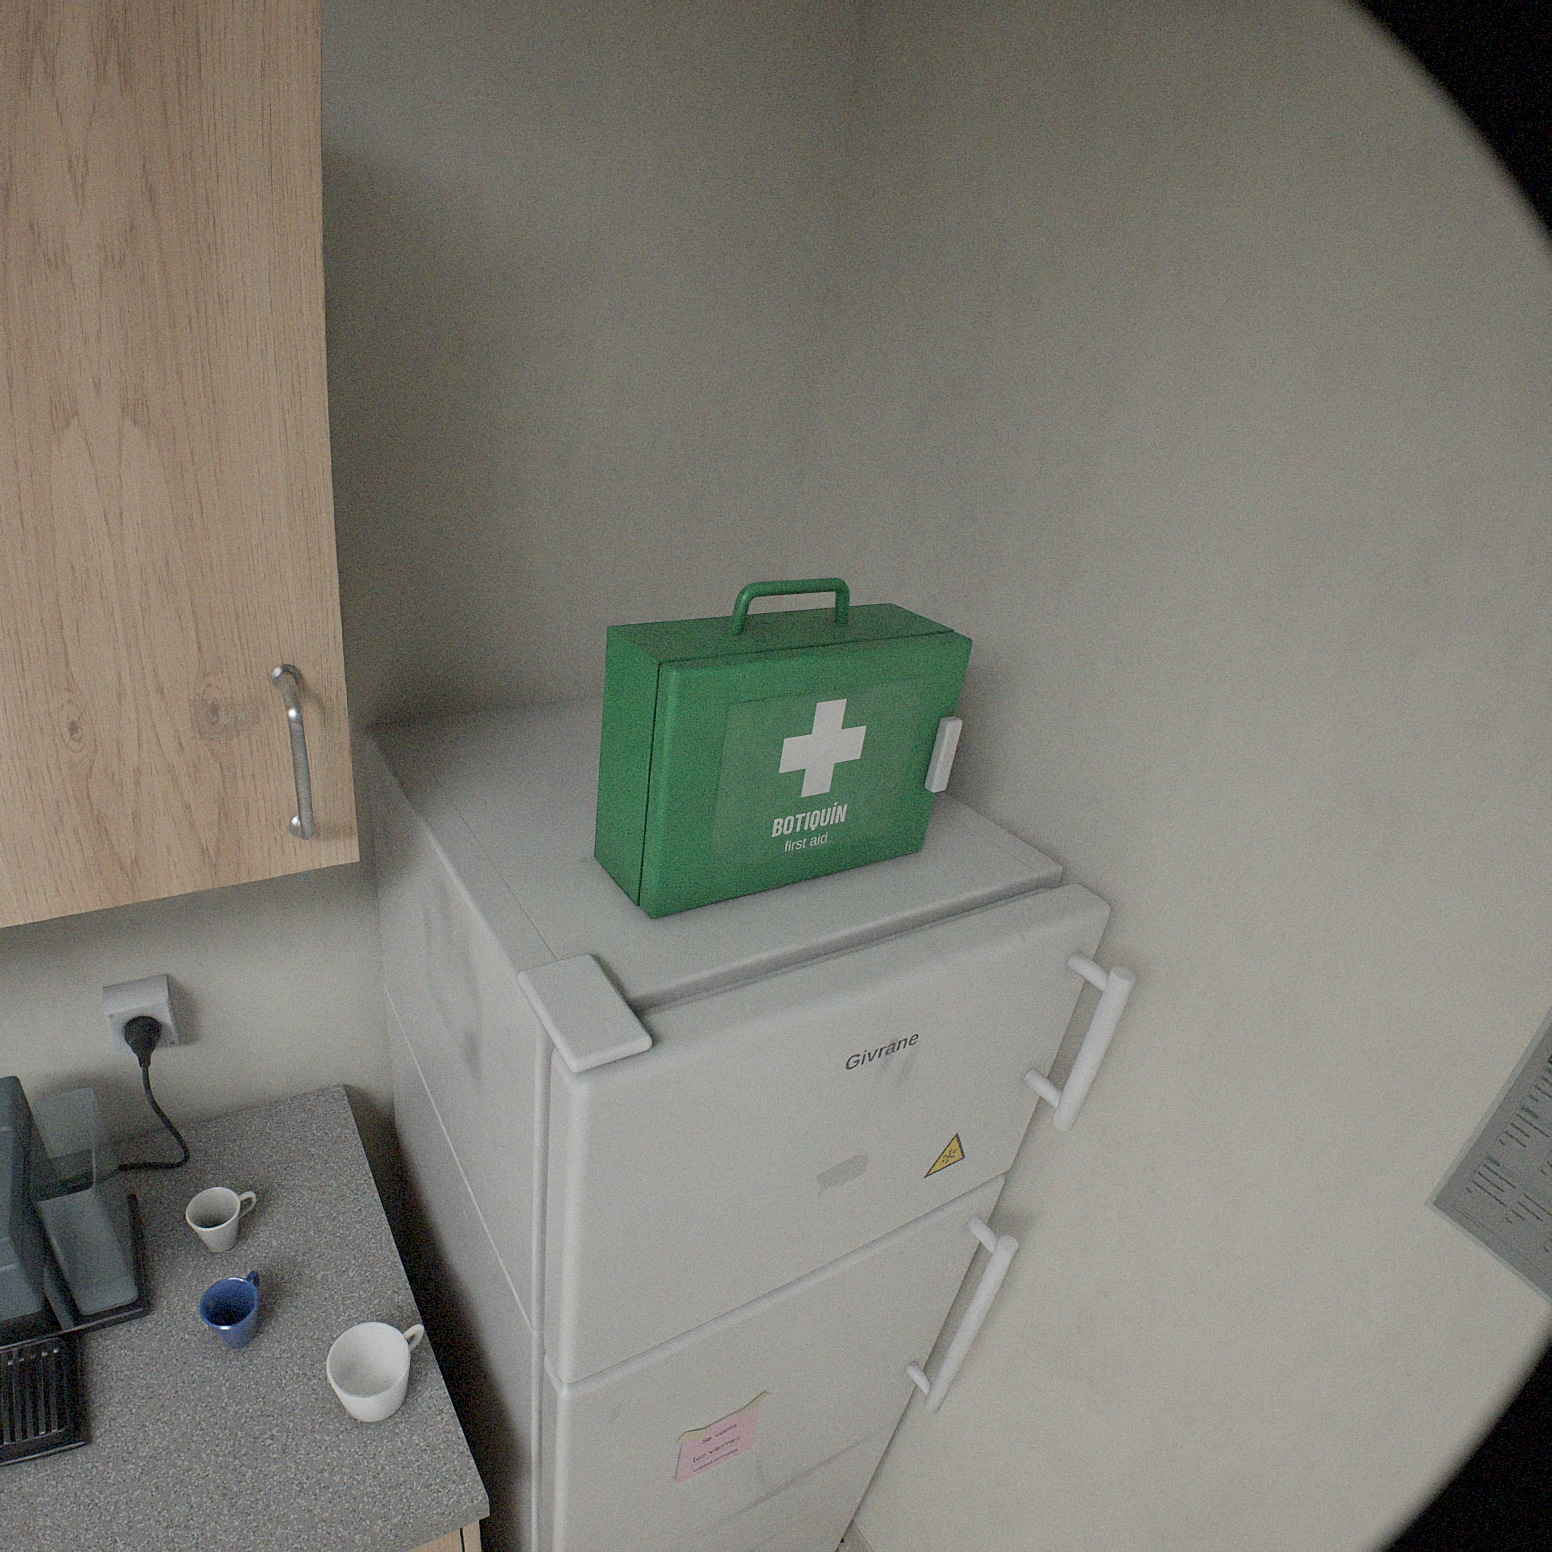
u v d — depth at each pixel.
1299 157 0.612
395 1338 0.895
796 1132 0.723
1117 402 0.800
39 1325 0.862
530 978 0.642
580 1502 0.859
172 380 0.556
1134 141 0.728
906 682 0.752
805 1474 1.146
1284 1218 0.763
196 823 0.692
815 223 1.064
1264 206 0.647
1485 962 0.598
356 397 0.913
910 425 1.031
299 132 0.526
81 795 0.639
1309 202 0.615
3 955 0.976
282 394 0.592
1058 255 0.822
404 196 0.849
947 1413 1.231
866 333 1.066
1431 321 0.561
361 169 0.820
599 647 1.182
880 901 0.790
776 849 0.765
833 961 0.715
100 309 0.518
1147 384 0.771
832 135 1.023
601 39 0.862
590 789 0.932
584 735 1.050
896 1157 0.829
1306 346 0.645
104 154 0.481
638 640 0.691
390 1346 0.904
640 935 0.718
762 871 0.769
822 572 1.210
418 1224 1.295
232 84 0.496
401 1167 1.344
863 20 0.967
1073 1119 0.847
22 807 0.622
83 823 0.649
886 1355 1.068
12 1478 0.746
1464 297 0.536
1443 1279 0.634
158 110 0.484
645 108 0.914
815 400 1.167
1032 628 0.929
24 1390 0.815
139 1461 0.790
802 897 0.785
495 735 1.030
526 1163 0.708
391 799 0.956
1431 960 0.634
